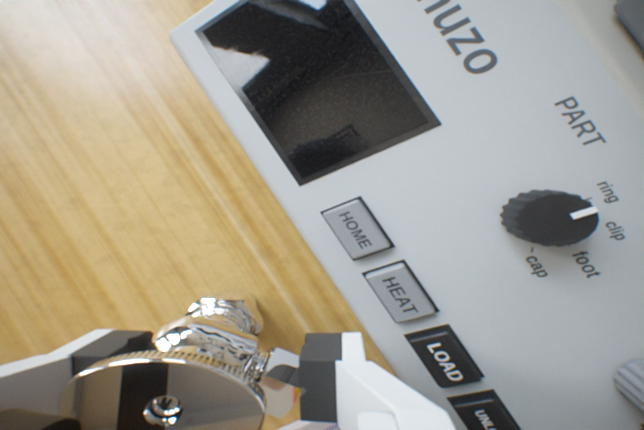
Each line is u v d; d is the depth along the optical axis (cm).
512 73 8.7
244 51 10.5
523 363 9.7
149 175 13.1
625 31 8.2
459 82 9.1
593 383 9.2
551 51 8.4
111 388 5.6
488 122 9.0
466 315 9.9
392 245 10.2
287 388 7.7
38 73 13.1
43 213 12.5
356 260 10.6
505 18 8.6
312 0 9.7
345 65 9.7
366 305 10.7
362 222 10.0
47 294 12.2
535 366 9.6
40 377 6.5
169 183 13.2
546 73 8.5
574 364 9.3
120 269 12.6
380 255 10.4
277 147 10.7
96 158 13.0
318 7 9.7
